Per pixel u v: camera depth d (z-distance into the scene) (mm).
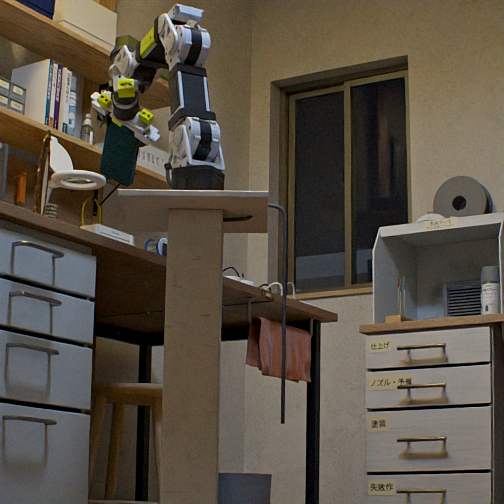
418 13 4122
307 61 4342
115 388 2517
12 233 2127
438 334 3195
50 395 2175
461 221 3366
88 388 2279
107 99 2602
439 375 3169
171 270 2043
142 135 2601
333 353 4033
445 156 3951
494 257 3589
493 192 3828
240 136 4350
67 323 2243
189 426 1982
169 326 2021
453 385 3140
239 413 4145
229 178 4249
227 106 4288
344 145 4277
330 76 4351
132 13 3799
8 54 3230
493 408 3083
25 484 2082
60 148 2959
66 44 3211
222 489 2942
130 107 2556
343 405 3970
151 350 3542
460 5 4034
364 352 3969
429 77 4046
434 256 3703
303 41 4370
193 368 2004
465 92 3957
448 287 3572
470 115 3930
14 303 2113
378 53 4180
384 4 4208
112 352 3532
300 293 4281
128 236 3071
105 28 3310
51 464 2154
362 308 4007
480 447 3060
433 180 3958
